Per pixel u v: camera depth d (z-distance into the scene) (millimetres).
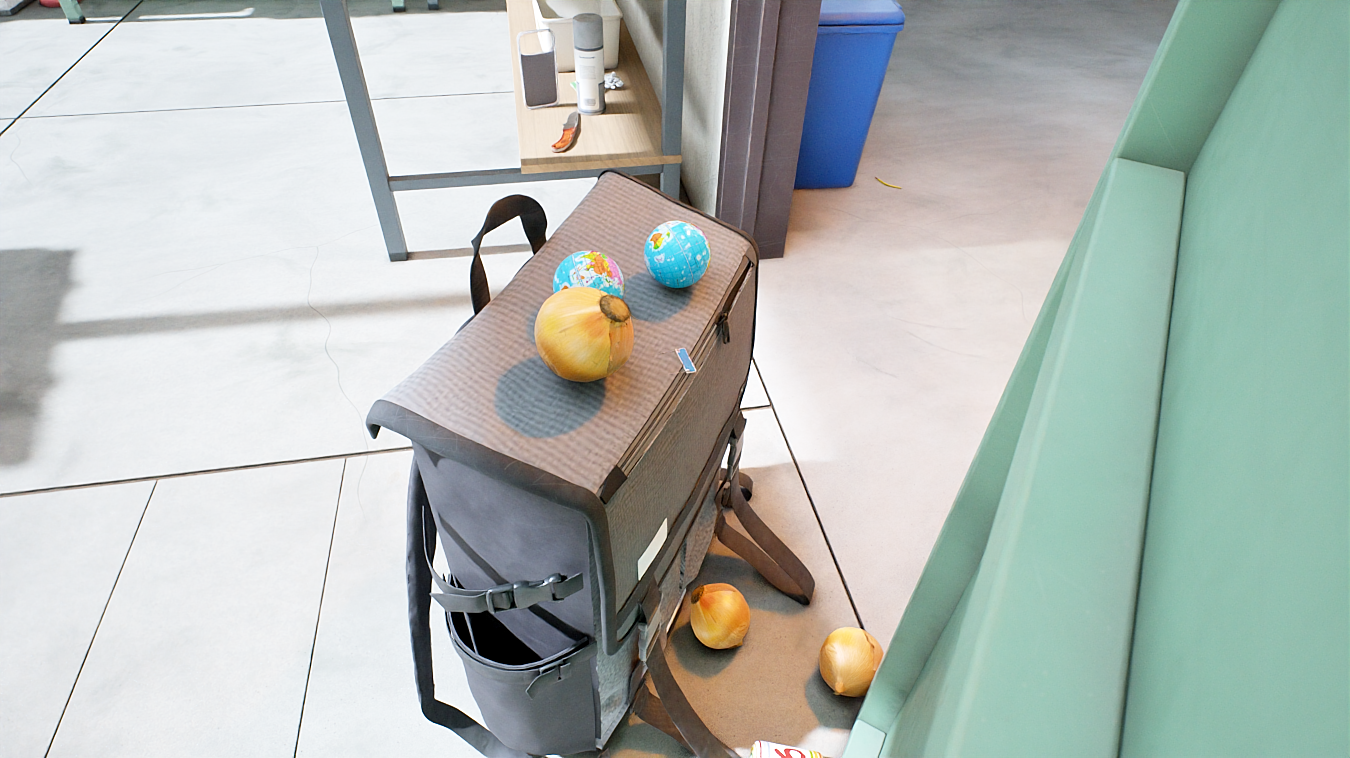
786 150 1462
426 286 1540
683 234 675
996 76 2428
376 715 899
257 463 1188
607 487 557
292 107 2174
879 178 1910
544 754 810
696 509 814
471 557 681
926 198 1838
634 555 638
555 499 545
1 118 2094
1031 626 193
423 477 643
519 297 680
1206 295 255
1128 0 3052
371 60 2452
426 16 2782
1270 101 274
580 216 764
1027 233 1725
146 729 883
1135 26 2814
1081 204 1827
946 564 637
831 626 994
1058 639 190
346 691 920
